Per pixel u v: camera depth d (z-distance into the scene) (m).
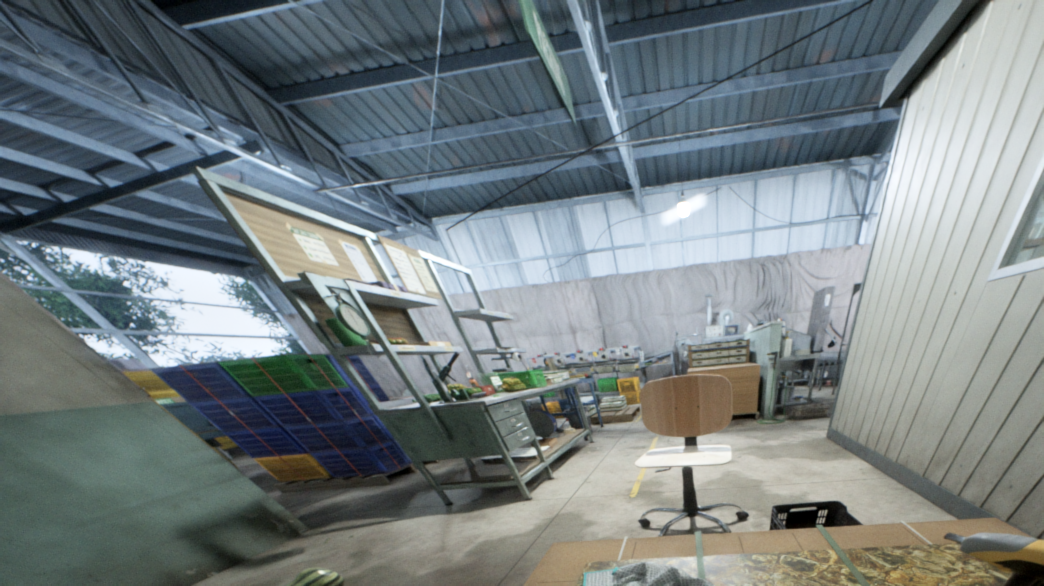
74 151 4.126
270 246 1.700
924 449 2.088
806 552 0.792
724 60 4.494
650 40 4.212
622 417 5.665
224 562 2.076
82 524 1.609
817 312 7.110
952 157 1.726
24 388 1.492
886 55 4.564
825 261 7.287
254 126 4.243
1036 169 1.325
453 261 7.550
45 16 2.891
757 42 4.312
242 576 1.983
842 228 6.999
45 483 1.525
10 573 1.435
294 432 3.142
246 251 7.111
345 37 3.937
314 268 1.895
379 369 9.132
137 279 13.770
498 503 2.706
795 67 4.651
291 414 3.017
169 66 3.599
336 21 3.787
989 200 1.536
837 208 6.790
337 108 4.723
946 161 1.767
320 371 2.915
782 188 6.611
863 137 5.895
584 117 5.019
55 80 3.336
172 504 1.887
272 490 3.701
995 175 1.498
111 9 3.234
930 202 1.894
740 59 4.495
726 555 0.811
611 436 4.714
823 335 7.197
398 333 2.413
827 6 3.998
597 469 3.320
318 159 5.028
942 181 1.803
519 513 2.478
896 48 4.530
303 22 3.783
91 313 5.686
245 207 1.613
